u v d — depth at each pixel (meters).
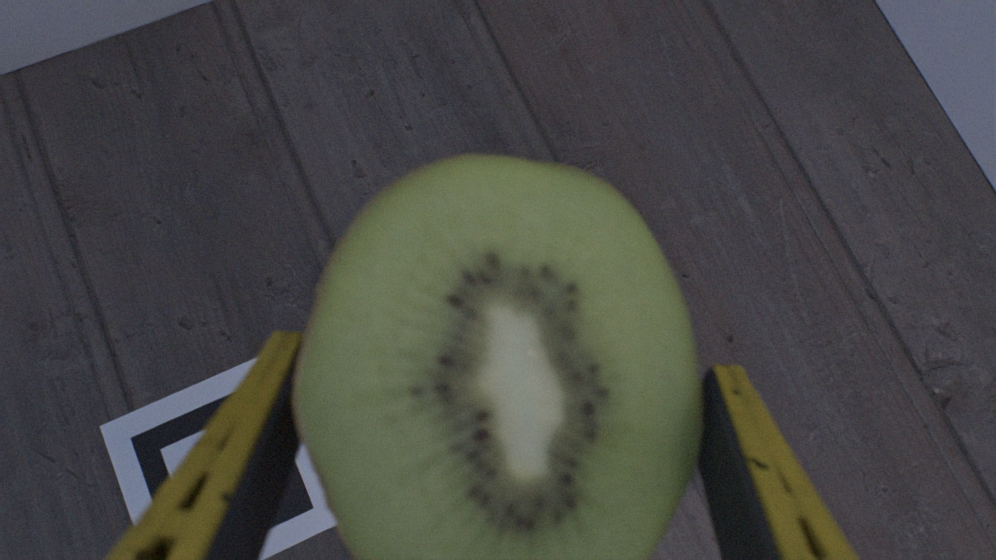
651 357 0.094
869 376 0.401
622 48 0.443
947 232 0.422
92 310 0.395
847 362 0.403
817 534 0.075
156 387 0.387
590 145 0.427
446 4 0.446
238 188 0.414
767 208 0.422
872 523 0.383
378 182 0.418
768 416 0.090
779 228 0.419
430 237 0.084
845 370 0.401
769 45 0.447
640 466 0.093
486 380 0.086
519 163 0.088
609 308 0.092
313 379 0.079
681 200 0.421
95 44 0.431
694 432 0.096
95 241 0.404
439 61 0.437
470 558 0.085
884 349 0.405
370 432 0.081
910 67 0.446
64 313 0.394
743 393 0.094
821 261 0.416
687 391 0.096
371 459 0.081
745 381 0.096
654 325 0.095
